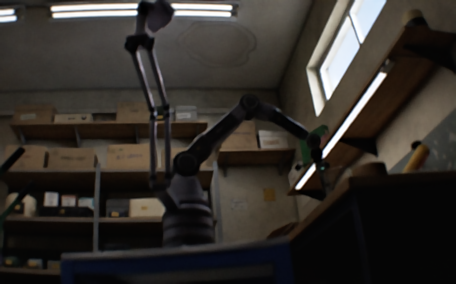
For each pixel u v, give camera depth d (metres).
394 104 1.889
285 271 0.905
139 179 3.213
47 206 2.817
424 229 1.536
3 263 2.594
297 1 3.048
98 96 3.800
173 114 3.825
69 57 3.368
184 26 3.205
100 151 3.535
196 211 1.224
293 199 3.591
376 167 1.105
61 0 2.768
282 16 3.193
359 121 2.016
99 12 2.847
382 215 1.216
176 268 0.932
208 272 1.228
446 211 1.307
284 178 3.677
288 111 3.801
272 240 0.943
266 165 3.713
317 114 3.084
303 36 3.332
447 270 1.502
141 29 0.994
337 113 2.700
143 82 1.094
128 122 3.400
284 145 3.530
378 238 1.551
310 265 1.960
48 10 2.725
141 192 3.416
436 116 1.624
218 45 3.457
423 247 1.696
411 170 1.477
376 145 2.174
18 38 3.046
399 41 1.458
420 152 1.410
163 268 0.935
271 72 3.874
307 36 3.236
